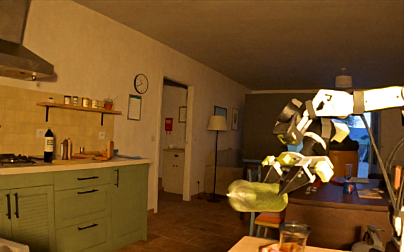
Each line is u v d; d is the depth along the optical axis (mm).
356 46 3342
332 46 3472
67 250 1877
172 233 3018
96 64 2833
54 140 2387
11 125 1999
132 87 3363
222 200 4767
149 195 3694
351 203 1663
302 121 527
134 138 3419
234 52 4164
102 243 2197
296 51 3865
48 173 1763
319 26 2869
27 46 2102
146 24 3163
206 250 2581
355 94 484
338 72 4838
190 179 4665
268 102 3540
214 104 5474
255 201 409
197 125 4871
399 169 1659
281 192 446
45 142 1891
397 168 1668
